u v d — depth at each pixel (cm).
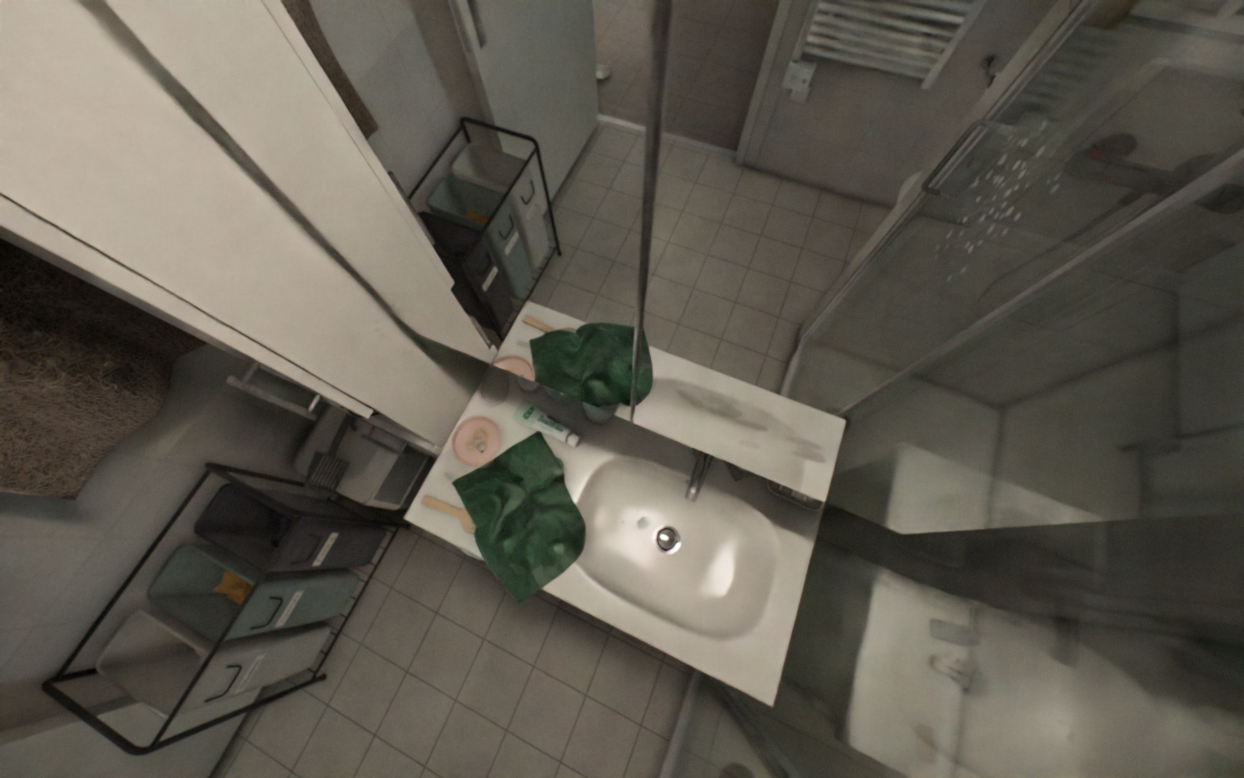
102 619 111.2
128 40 32.7
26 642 99.9
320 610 146.2
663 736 148.0
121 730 112.0
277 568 120.8
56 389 68.3
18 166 30.1
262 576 112.7
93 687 117.7
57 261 43.2
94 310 71.3
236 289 46.5
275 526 132.0
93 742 106.2
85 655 112.8
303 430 152.7
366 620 165.2
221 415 123.1
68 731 99.8
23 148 30.0
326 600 146.9
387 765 148.8
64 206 32.8
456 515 93.8
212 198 41.4
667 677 153.9
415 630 163.1
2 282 60.8
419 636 162.4
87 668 114.5
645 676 154.4
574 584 88.8
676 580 99.6
